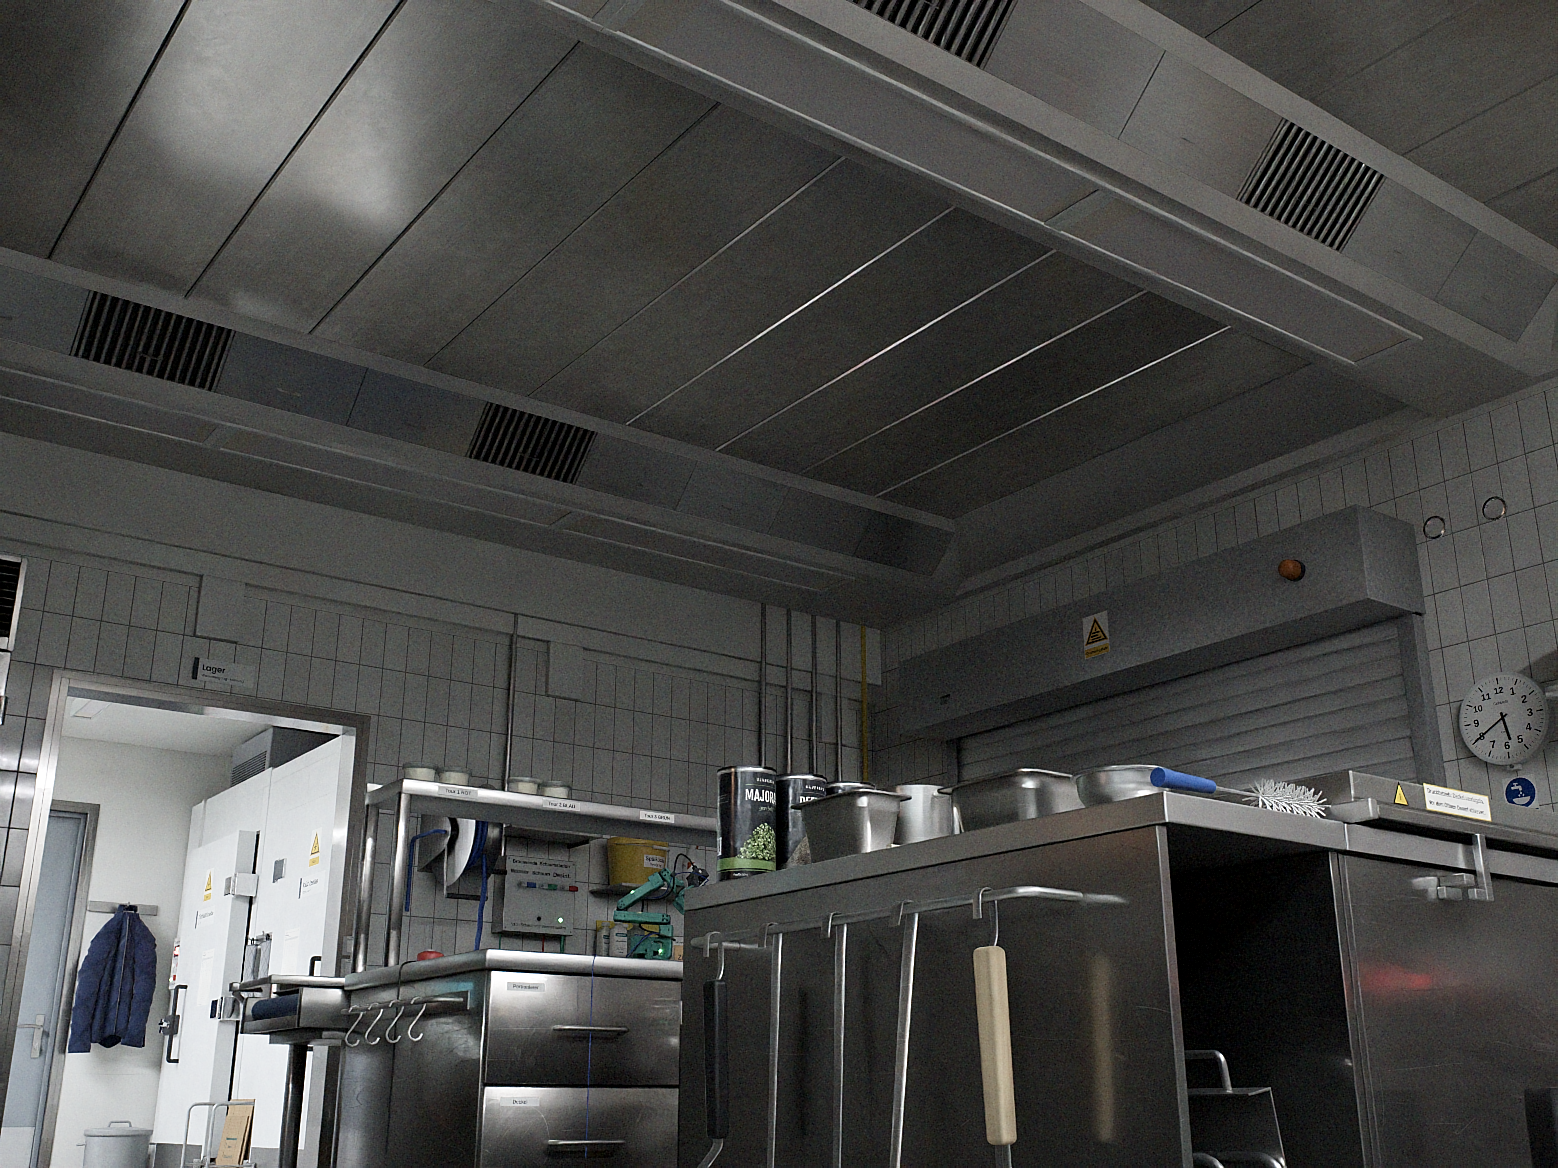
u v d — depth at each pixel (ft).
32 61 13.931
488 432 20.768
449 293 17.883
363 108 14.582
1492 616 18.024
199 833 30.992
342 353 19.114
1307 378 19.735
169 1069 28.615
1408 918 6.293
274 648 20.908
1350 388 19.498
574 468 21.330
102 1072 29.781
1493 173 15.619
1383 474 19.568
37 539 19.348
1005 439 21.757
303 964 24.214
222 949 27.418
